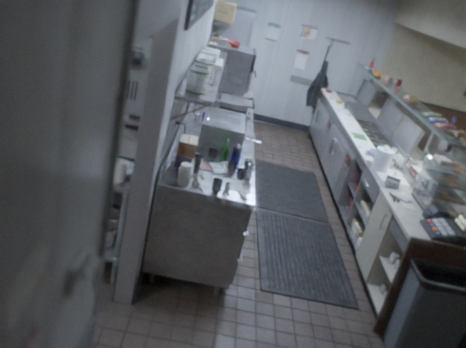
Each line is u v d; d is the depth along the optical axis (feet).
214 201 11.575
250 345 11.461
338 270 15.404
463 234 12.119
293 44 27.070
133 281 11.500
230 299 12.865
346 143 20.066
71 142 3.971
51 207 3.807
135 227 10.931
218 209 11.656
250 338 11.679
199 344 11.107
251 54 19.868
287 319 12.665
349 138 19.168
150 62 9.494
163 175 11.923
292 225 17.506
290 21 26.596
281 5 26.282
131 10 5.047
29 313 3.827
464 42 17.853
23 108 2.851
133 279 11.478
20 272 3.400
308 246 16.371
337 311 13.476
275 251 15.645
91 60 4.039
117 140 5.596
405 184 15.494
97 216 5.652
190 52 13.590
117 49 4.871
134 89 10.469
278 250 15.746
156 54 9.432
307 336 12.226
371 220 14.953
